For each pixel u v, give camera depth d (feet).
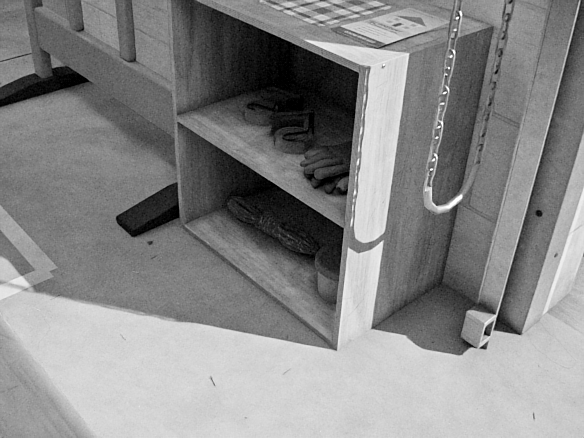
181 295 5.132
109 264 5.383
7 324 1.965
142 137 7.031
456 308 5.143
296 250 5.431
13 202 6.007
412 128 4.115
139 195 6.177
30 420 1.696
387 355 4.728
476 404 4.404
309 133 4.869
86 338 4.729
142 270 5.343
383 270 4.663
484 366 4.676
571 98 3.973
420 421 4.279
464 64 4.180
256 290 5.215
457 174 4.749
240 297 5.144
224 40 5.173
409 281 4.995
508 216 4.240
